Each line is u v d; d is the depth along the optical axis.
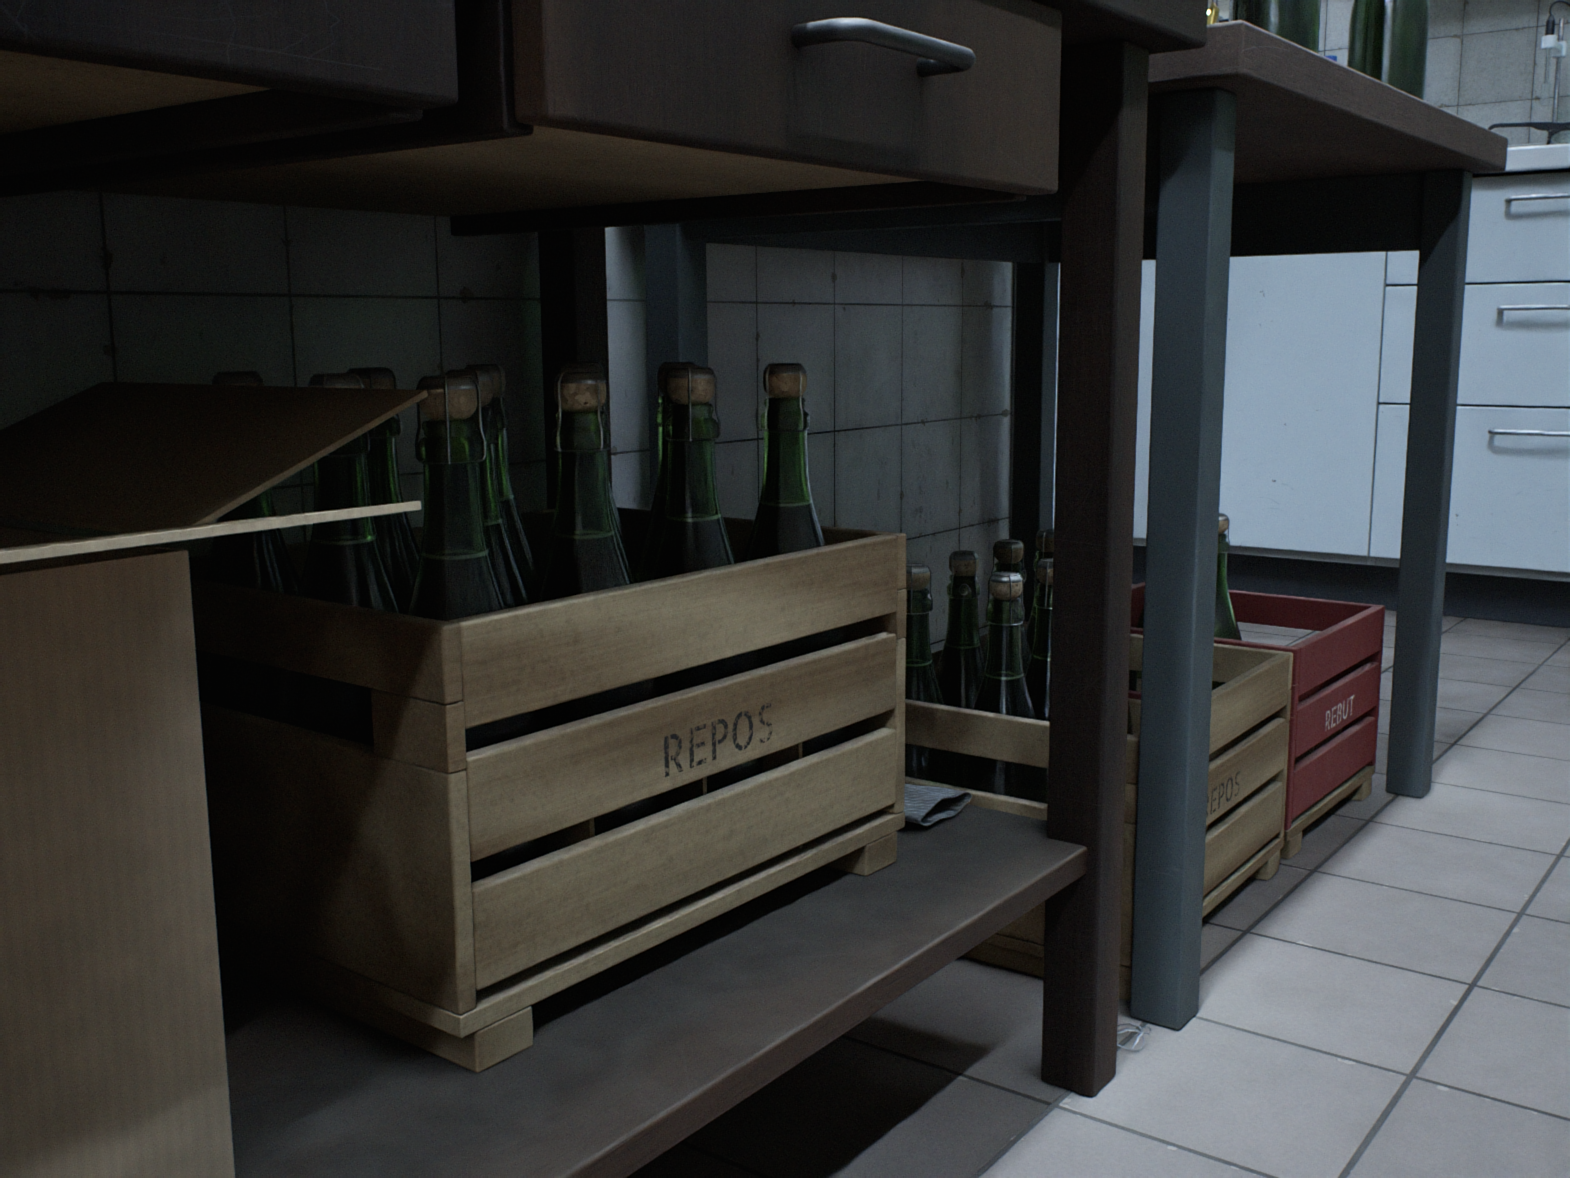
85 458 0.764
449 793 0.750
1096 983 1.134
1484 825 1.770
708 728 0.905
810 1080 1.181
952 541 2.089
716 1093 0.776
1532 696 2.381
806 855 1.002
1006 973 1.374
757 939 0.954
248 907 0.879
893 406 1.935
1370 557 3.056
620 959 0.862
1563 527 2.817
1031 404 2.113
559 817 0.812
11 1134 0.592
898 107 0.774
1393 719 1.875
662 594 0.860
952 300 2.028
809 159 0.726
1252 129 1.380
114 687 0.610
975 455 2.118
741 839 0.941
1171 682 1.217
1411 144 1.504
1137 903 1.263
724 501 1.676
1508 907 1.522
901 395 1.948
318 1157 0.706
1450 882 1.591
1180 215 1.158
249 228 1.170
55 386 1.060
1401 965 1.386
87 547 0.440
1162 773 1.232
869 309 1.870
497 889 0.781
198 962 0.654
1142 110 1.051
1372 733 1.866
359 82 0.510
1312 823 1.782
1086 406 1.071
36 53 0.438
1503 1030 1.257
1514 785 1.922
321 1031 0.833
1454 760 2.035
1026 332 2.102
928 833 1.152
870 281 1.866
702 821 0.909
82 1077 0.614
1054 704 1.120
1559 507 2.816
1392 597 3.101
